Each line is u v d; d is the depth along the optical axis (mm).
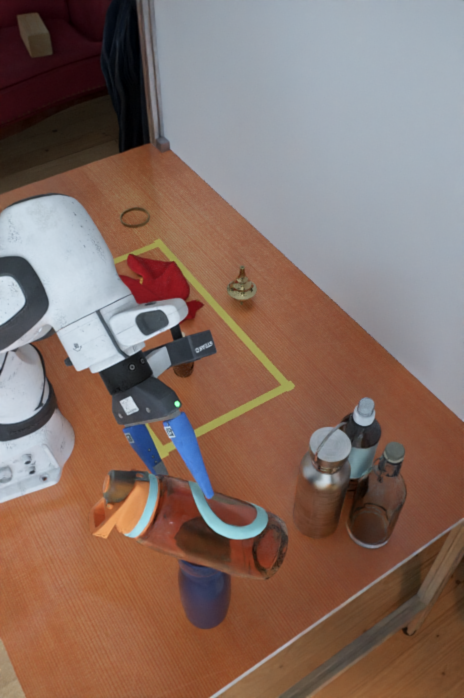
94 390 1254
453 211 1014
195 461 688
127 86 2349
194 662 940
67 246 656
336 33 1066
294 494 1113
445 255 1068
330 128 1179
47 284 661
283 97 1258
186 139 1678
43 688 918
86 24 2941
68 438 1158
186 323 1367
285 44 1187
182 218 1591
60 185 1677
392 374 1281
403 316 1228
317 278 1427
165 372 1283
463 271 1049
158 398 672
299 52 1164
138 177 1700
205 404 1233
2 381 933
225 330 1355
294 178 1341
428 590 1513
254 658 944
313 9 1088
